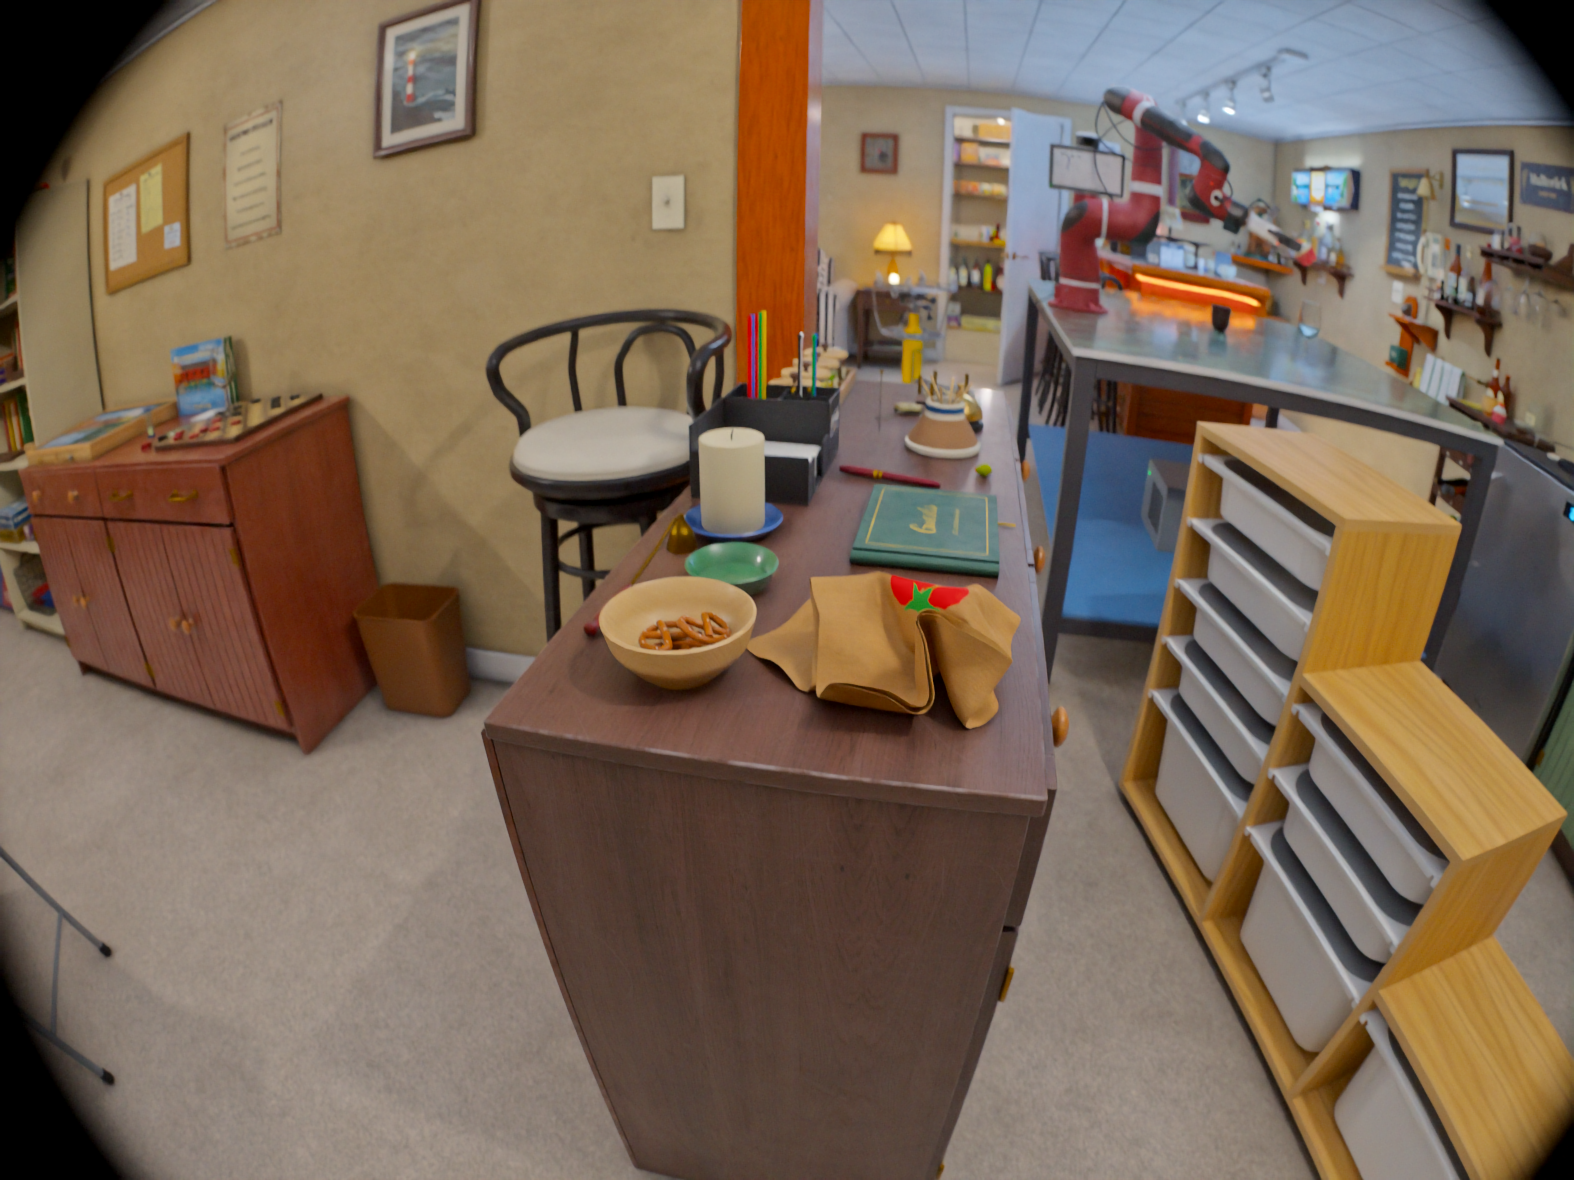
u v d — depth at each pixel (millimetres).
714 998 720
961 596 614
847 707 623
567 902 690
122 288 1782
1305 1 1685
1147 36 2755
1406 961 840
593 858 651
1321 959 1044
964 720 593
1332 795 1070
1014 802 538
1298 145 4323
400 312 1717
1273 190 4928
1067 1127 1081
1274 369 1852
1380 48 1837
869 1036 710
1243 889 1372
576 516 1411
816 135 1484
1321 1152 905
